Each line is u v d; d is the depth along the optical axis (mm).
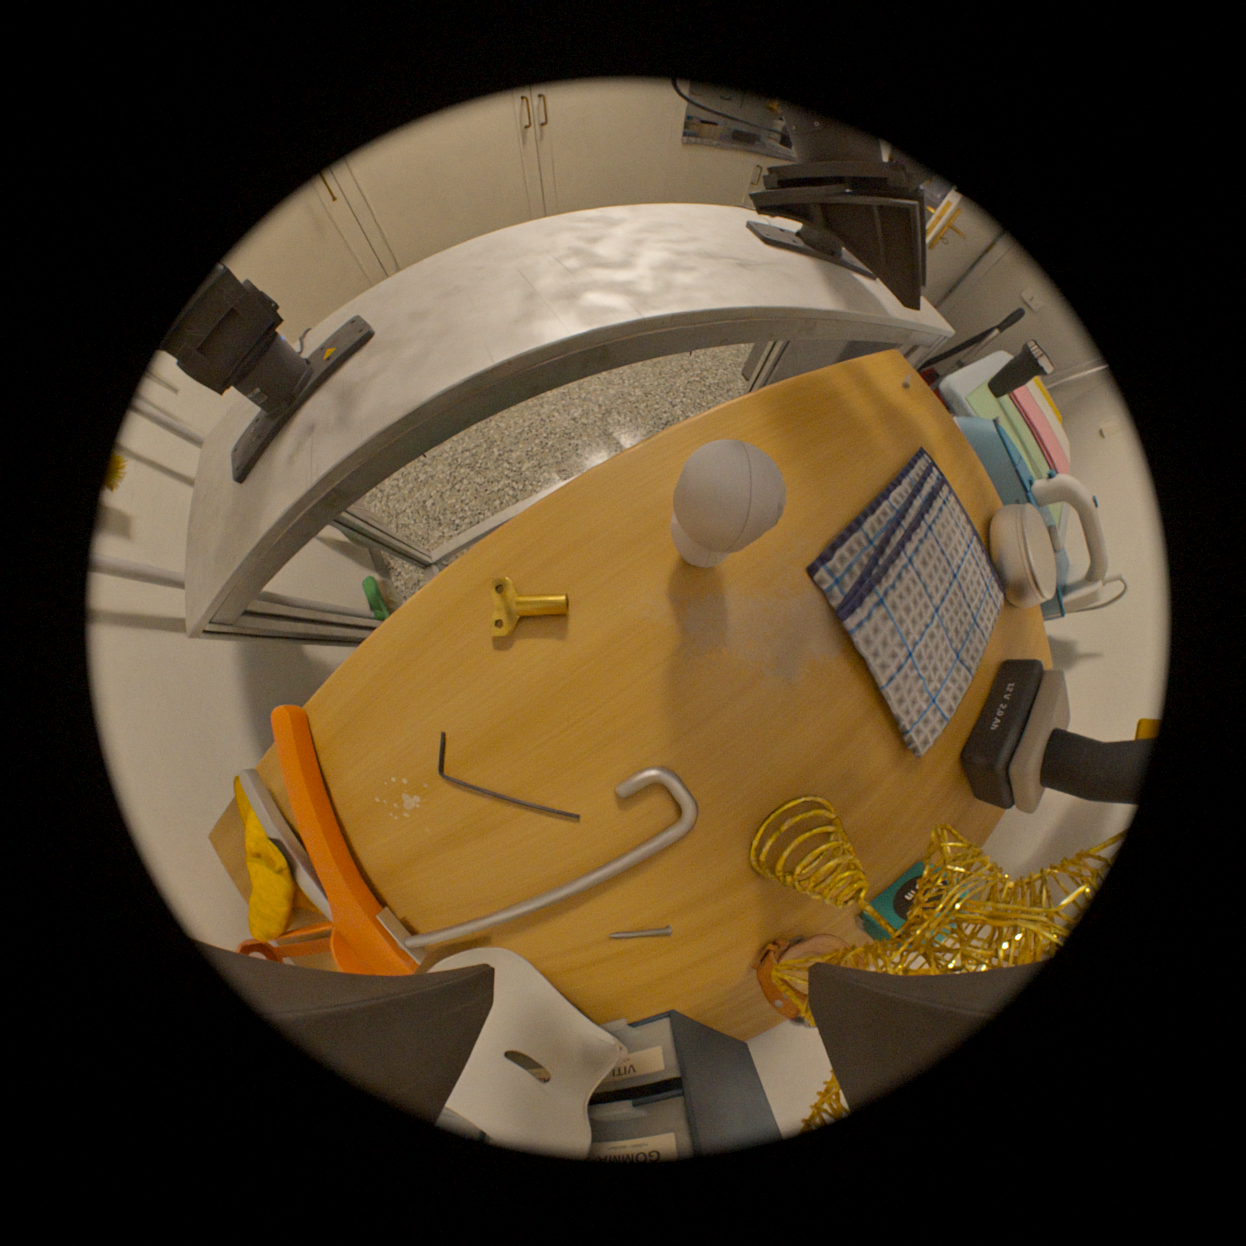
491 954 126
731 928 138
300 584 543
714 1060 87
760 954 136
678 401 1157
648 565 154
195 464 234
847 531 153
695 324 202
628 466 158
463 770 142
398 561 1060
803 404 168
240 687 279
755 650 153
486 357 172
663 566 154
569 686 148
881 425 171
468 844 138
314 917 118
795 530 159
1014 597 146
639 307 181
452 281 183
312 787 118
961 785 151
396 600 1016
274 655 387
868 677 154
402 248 510
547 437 1121
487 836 139
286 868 92
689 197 745
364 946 93
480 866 137
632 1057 90
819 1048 83
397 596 1038
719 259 196
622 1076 75
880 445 169
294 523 177
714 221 210
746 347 1212
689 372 1176
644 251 192
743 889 141
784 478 161
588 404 1141
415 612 148
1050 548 124
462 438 1111
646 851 131
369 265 489
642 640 151
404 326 175
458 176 335
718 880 141
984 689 158
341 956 79
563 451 1118
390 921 108
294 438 163
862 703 153
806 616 155
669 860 142
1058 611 172
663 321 188
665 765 146
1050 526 170
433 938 107
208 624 160
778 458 162
